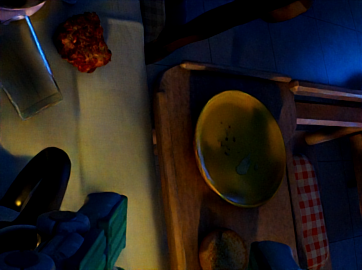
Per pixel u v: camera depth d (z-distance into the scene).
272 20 0.817
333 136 1.027
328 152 2.005
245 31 1.883
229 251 0.603
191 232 0.601
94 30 0.583
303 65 2.042
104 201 0.149
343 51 2.252
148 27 1.004
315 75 2.074
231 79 0.699
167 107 0.610
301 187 1.009
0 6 0.498
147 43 1.005
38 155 0.396
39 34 0.560
